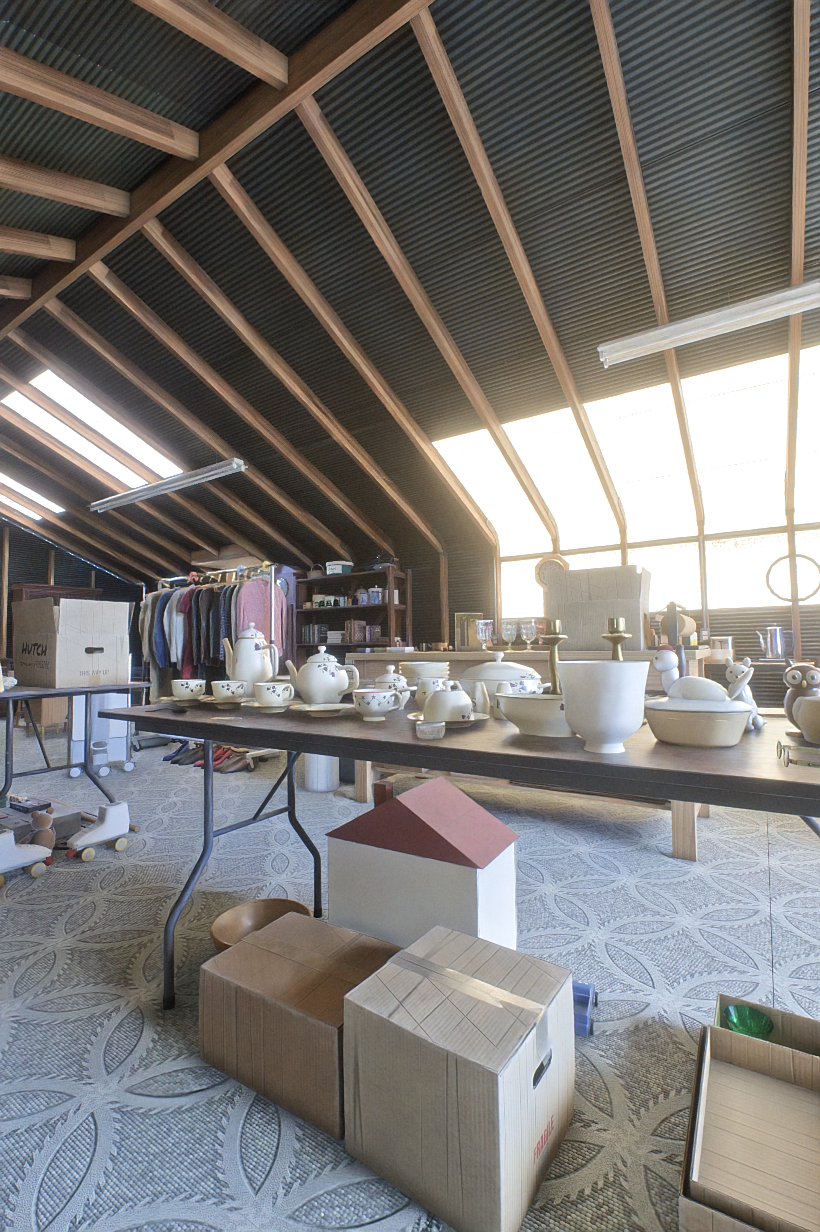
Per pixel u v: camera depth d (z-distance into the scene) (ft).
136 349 13.276
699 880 6.555
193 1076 3.627
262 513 19.687
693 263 8.948
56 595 25.339
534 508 15.360
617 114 7.018
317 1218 2.688
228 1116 3.306
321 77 7.103
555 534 16.454
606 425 12.642
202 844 8.058
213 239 10.227
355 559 21.002
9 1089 3.506
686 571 14.812
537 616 17.116
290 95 7.336
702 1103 2.776
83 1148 3.081
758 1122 2.814
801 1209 2.354
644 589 8.065
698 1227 2.251
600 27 6.295
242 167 8.933
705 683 2.556
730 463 12.969
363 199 8.768
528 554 17.344
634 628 7.775
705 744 2.509
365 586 20.961
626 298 9.748
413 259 9.836
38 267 11.381
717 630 14.335
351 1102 3.039
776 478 13.102
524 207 8.674
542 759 2.358
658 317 9.475
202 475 15.902
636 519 15.433
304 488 17.618
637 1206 2.716
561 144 7.801
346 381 12.942
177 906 4.446
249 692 5.118
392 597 18.287
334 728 3.317
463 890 4.254
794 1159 2.595
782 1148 2.657
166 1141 3.131
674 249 8.808
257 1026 3.478
